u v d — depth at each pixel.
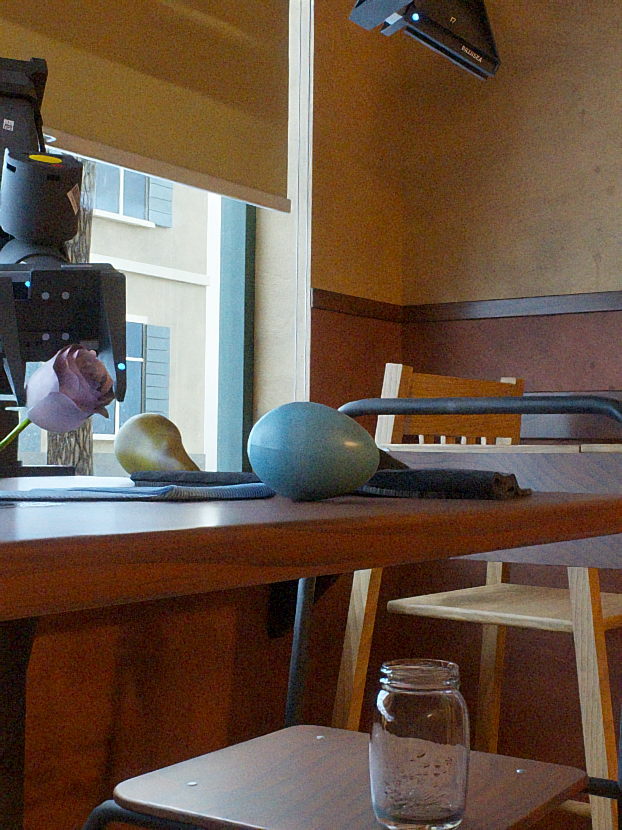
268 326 2.101
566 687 2.069
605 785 1.219
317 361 2.063
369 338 2.197
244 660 1.894
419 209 2.277
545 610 1.636
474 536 0.650
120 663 1.671
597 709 1.469
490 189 2.190
